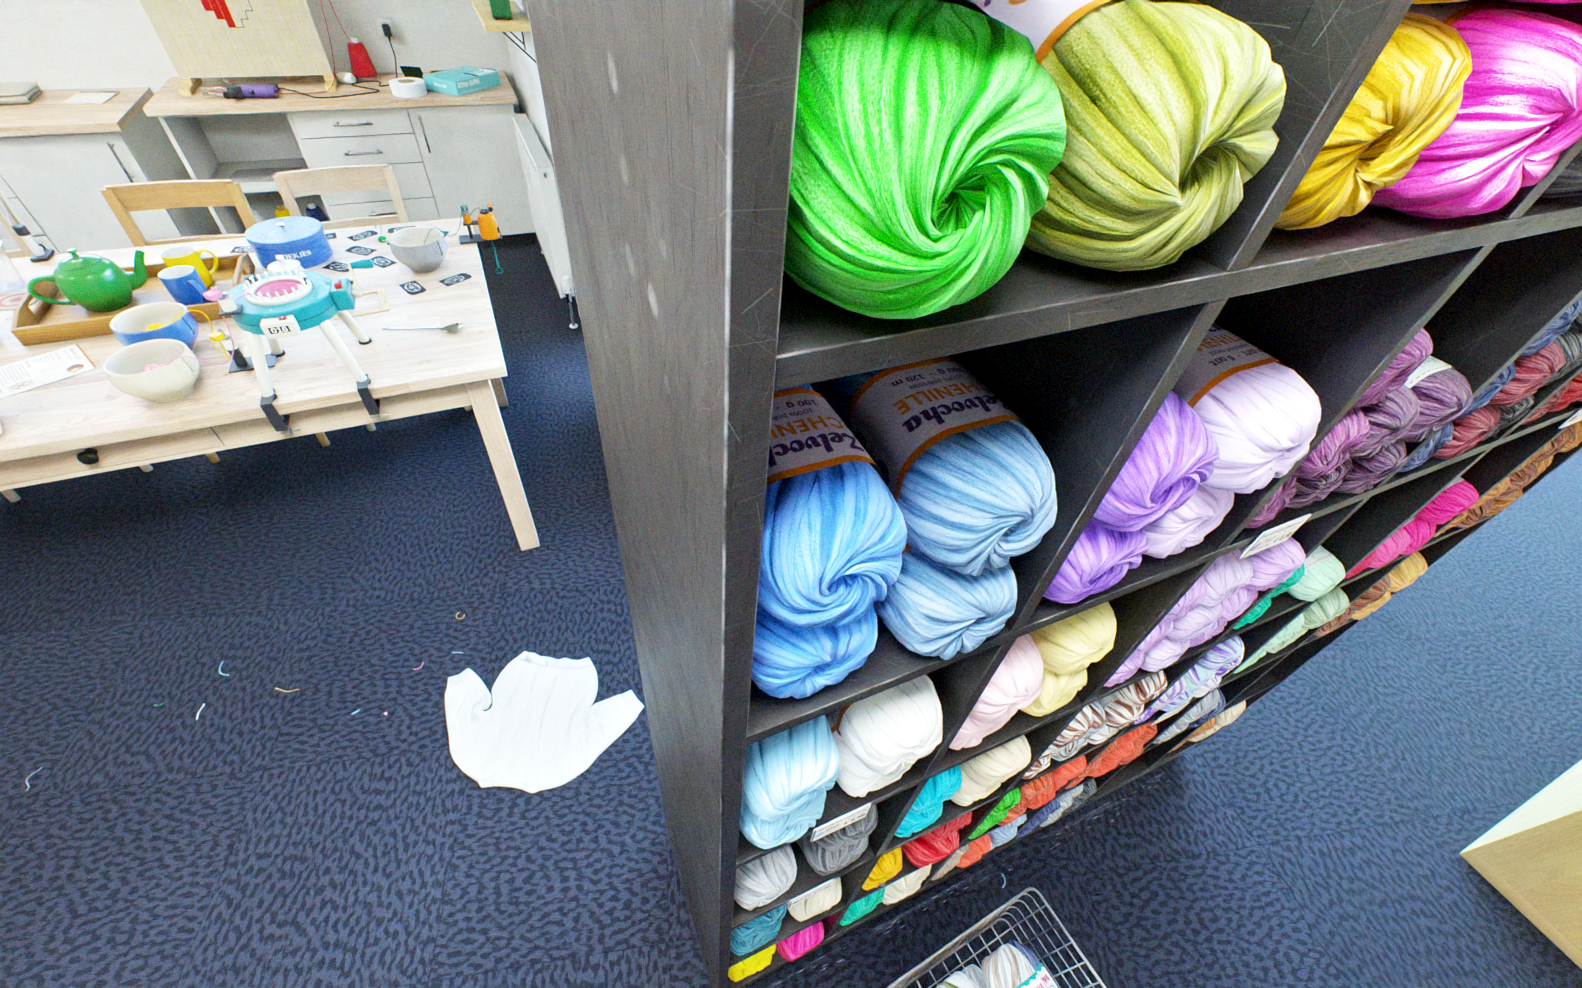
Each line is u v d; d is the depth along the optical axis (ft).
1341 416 1.459
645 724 5.658
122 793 4.992
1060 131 0.579
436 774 5.242
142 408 4.590
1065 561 1.444
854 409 1.319
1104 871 5.036
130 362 4.637
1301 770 5.737
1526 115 0.914
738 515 0.799
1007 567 1.355
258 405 4.696
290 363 5.091
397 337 5.454
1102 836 5.223
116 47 9.571
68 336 5.105
